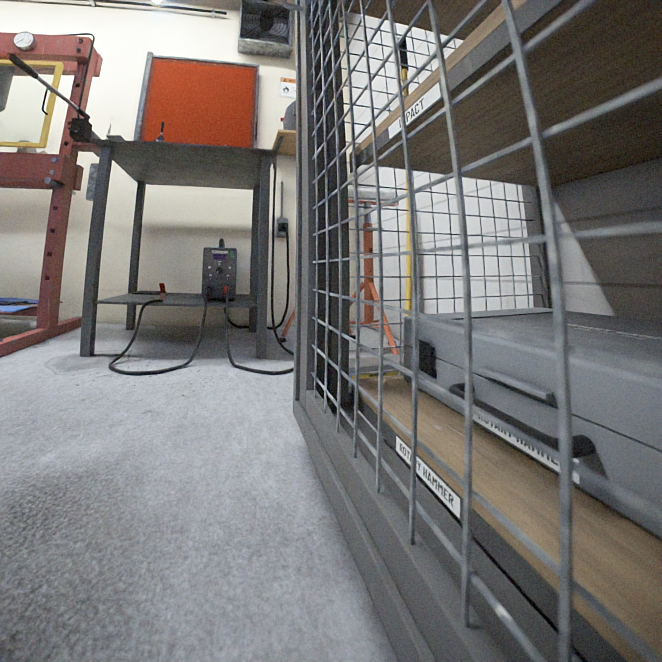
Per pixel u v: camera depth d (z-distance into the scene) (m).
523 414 0.256
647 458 0.162
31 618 0.197
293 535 0.296
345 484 0.269
